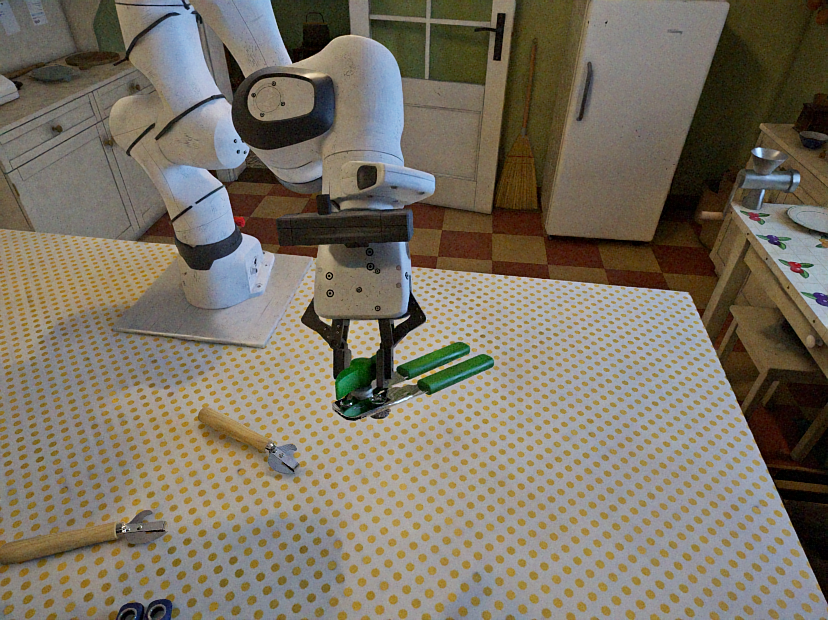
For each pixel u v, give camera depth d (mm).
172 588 641
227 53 5308
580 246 3018
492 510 725
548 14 2827
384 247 538
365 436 823
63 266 1198
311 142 543
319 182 650
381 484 756
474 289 1135
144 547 681
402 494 744
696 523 711
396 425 841
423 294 1119
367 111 531
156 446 807
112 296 1109
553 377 927
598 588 643
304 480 761
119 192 2791
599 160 2661
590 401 883
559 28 2861
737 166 3182
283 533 697
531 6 2815
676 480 763
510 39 2695
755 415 2034
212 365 947
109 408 866
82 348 981
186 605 626
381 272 536
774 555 677
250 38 646
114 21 3137
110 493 743
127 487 750
